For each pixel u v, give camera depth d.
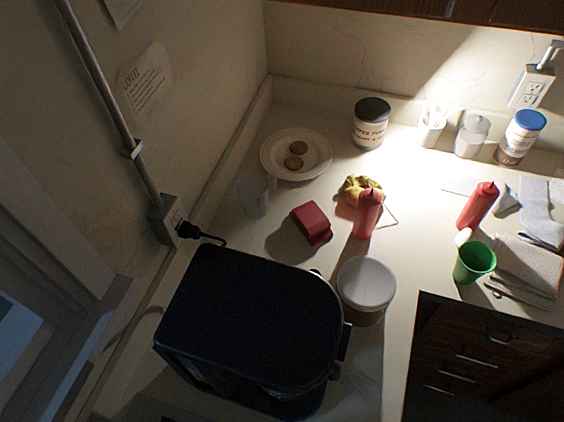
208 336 0.620
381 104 1.201
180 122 0.877
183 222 0.891
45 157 0.546
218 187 1.125
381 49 1.164
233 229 1.116
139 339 0.886
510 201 1.103
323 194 1.173
